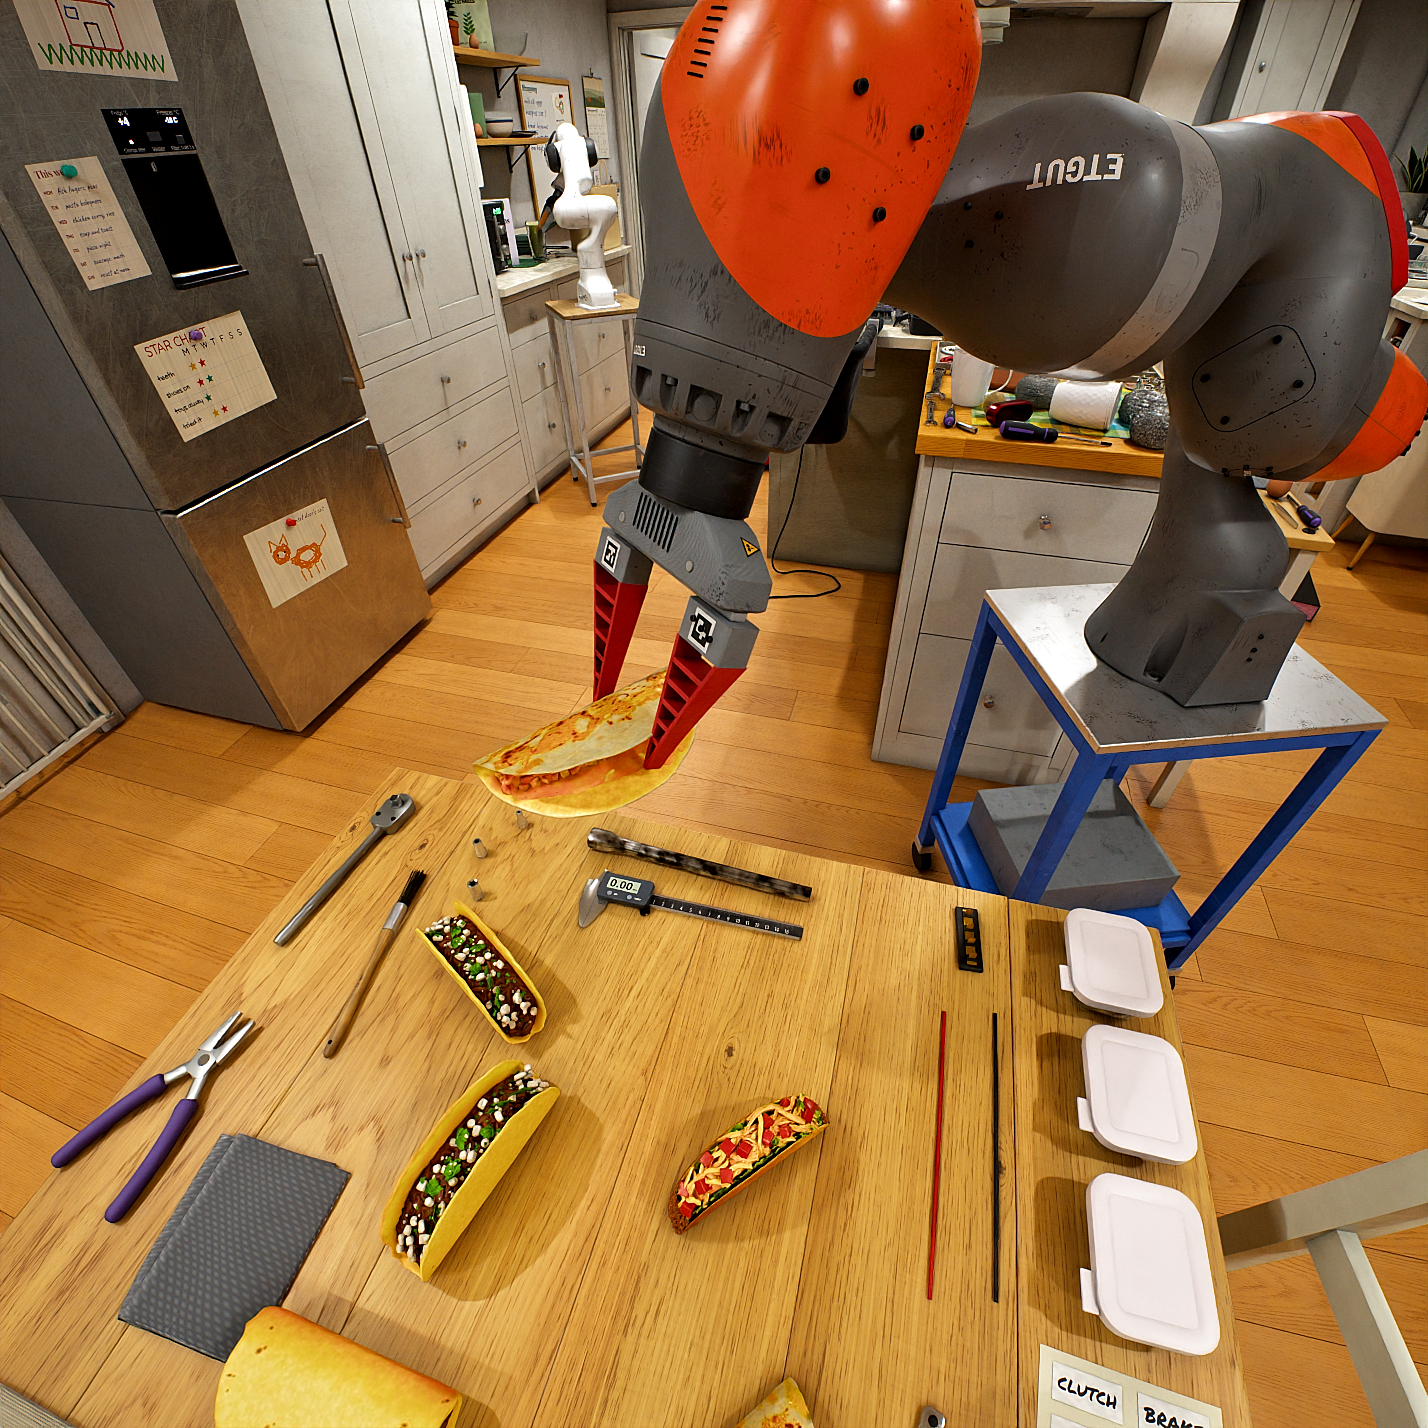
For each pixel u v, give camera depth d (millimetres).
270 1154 517
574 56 3830
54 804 1813
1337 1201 509
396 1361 427
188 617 1747
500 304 2683
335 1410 378
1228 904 1154
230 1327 433
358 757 1937
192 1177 508
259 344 1623
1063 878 1206
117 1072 1268
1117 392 1207
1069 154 313
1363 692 2067
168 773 1900
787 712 2050
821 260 268
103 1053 1296
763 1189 502
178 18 1288
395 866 737
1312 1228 523
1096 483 1264
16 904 1564
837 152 245
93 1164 513
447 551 2641
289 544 1816
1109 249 317
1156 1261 427
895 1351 428
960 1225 481
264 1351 398
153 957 1458
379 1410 379
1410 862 1577
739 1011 608
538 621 2458
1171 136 309
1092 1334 430
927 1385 414
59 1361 420
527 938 668
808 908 688
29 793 1846
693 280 278
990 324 367
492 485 2854
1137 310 339
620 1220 489
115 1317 440
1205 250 328
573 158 2559
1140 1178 498
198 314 1465
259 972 642
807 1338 435
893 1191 499
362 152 1920
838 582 2611
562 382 3125
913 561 1472
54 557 1747
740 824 1725
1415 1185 456
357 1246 476
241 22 1410
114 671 2049
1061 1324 435
